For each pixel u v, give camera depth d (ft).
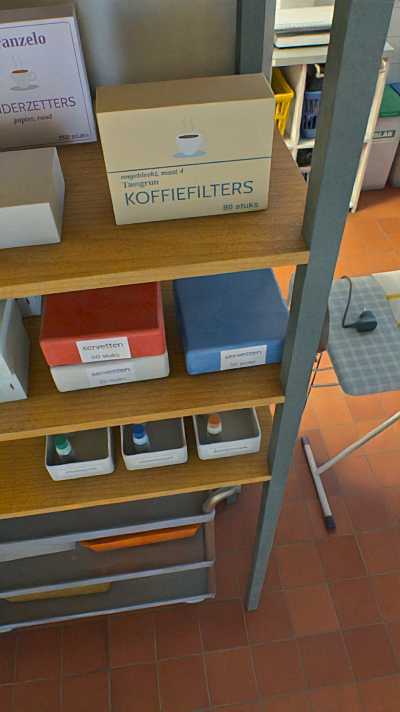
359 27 1.206
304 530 6.076
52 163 1.826
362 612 5.481
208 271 1.734
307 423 7.025
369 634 5.341
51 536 3.479
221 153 1.688
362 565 5.797
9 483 3.032
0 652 5.321
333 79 1.324
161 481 3.016
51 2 2.210
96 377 2.373
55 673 5.188
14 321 2.356
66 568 4.397
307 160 10.277
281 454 2.824
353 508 6.232
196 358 2.368
